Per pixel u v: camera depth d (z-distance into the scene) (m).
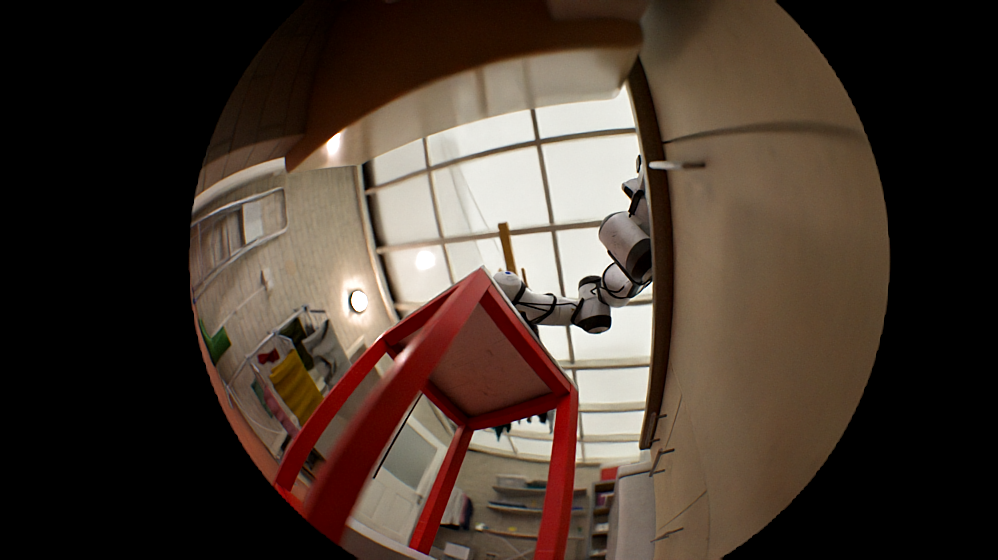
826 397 0.056
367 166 2.434
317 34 0.155
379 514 1.015
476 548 1.442
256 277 0.977
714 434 0.283
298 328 1.340
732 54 0.137
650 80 0.420
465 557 1.085
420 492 1.745
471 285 0.519
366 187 2.507
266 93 0.111
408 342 0.687
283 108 0.184
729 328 0.294
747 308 0.245
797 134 0.101
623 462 2.577
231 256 0.611
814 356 0.099
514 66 0.254
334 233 2.009
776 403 0.144
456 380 0.707
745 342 0.244
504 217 2.240
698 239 0.394
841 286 0.072
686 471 0.352
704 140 0.295
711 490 0.205
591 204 2.039
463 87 0.290
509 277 0.951
